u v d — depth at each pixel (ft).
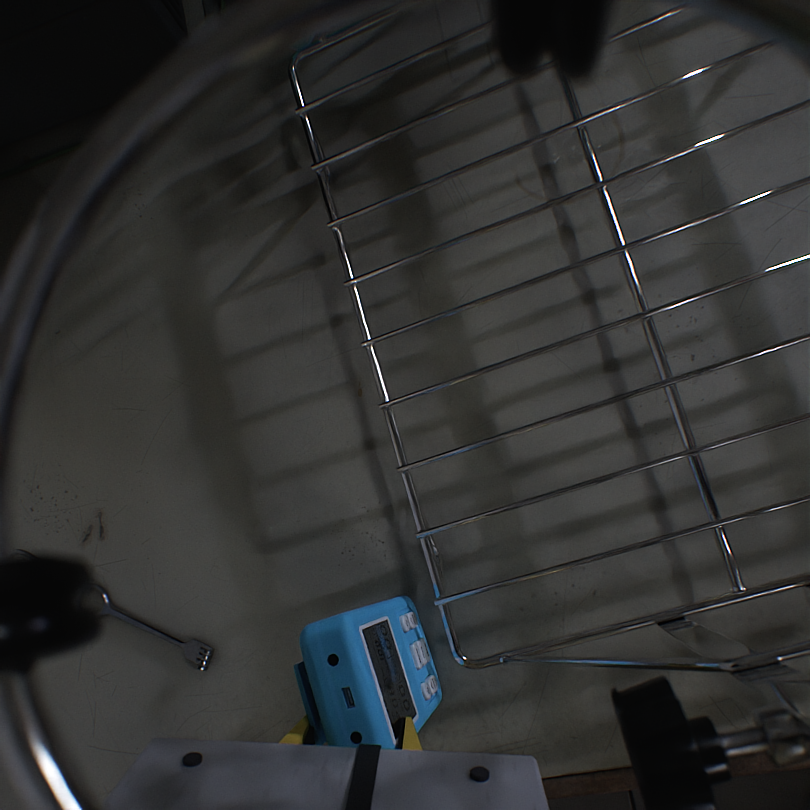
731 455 1.144
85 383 1.446
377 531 1.277
